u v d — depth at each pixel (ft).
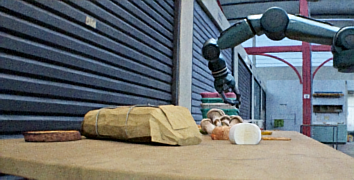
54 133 1.551
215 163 0.857
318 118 35.839
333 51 2.405
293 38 2.545
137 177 0.680
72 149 1.172
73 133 1.707
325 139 33.751
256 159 0.963
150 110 1.545
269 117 37.734
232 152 1.199
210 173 0.681
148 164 0.809
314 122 35.898
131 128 1.609
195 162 0.874
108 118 1.778
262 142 1.884
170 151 1.205
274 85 37.477
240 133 1.696
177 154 1.092
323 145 1.624
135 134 1.594
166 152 1.160
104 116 1.838
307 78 32.602
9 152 0.949
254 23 2.563
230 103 3.115
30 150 1.058
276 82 37.392
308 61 32.523
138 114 1.582
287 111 37.023
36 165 0.784
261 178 0.621
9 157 0.830
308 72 32.552
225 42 2.686
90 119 1.949
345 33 2.224
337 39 2.268
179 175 0.655
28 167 0.796
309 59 32.482
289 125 36.968
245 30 2.614
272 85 37.556
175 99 7.097
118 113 1.724
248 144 1.686
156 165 0.794
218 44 2.703
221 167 0.779
